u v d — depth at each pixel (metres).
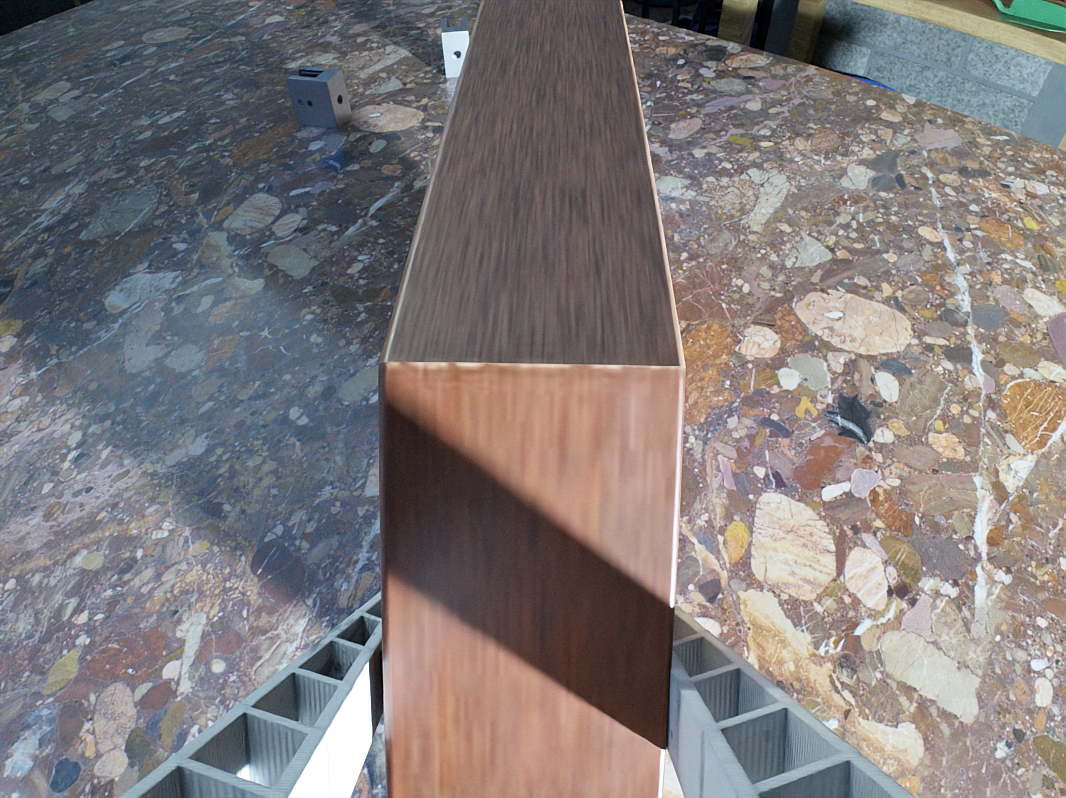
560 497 0.069
